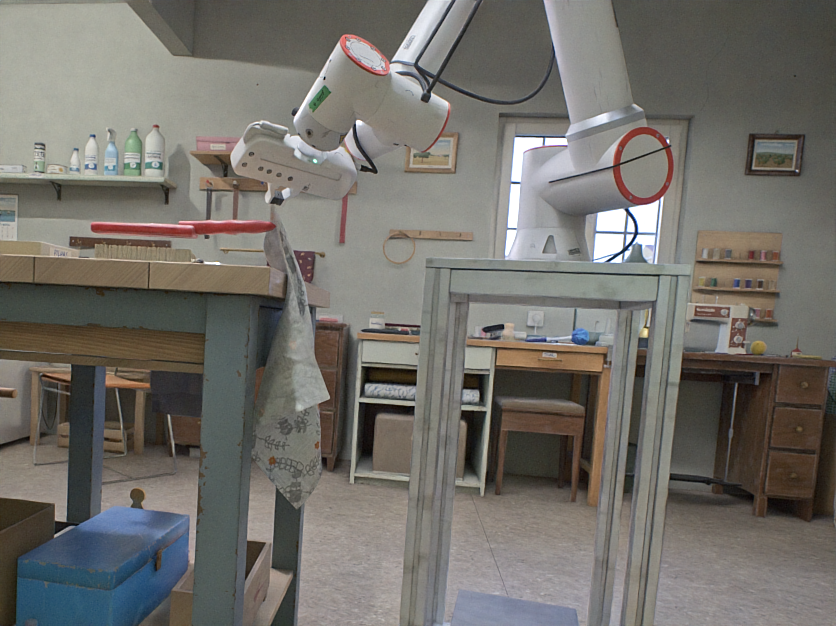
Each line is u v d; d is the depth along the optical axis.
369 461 3.739
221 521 1.017
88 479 1.746
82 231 4.204
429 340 1.098
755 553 2.685
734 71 3.586
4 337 1.126
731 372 3.290
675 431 3.763
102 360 1.097
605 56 1.022
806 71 3.534
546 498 3.383
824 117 3.537
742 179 3.618
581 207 1.133
